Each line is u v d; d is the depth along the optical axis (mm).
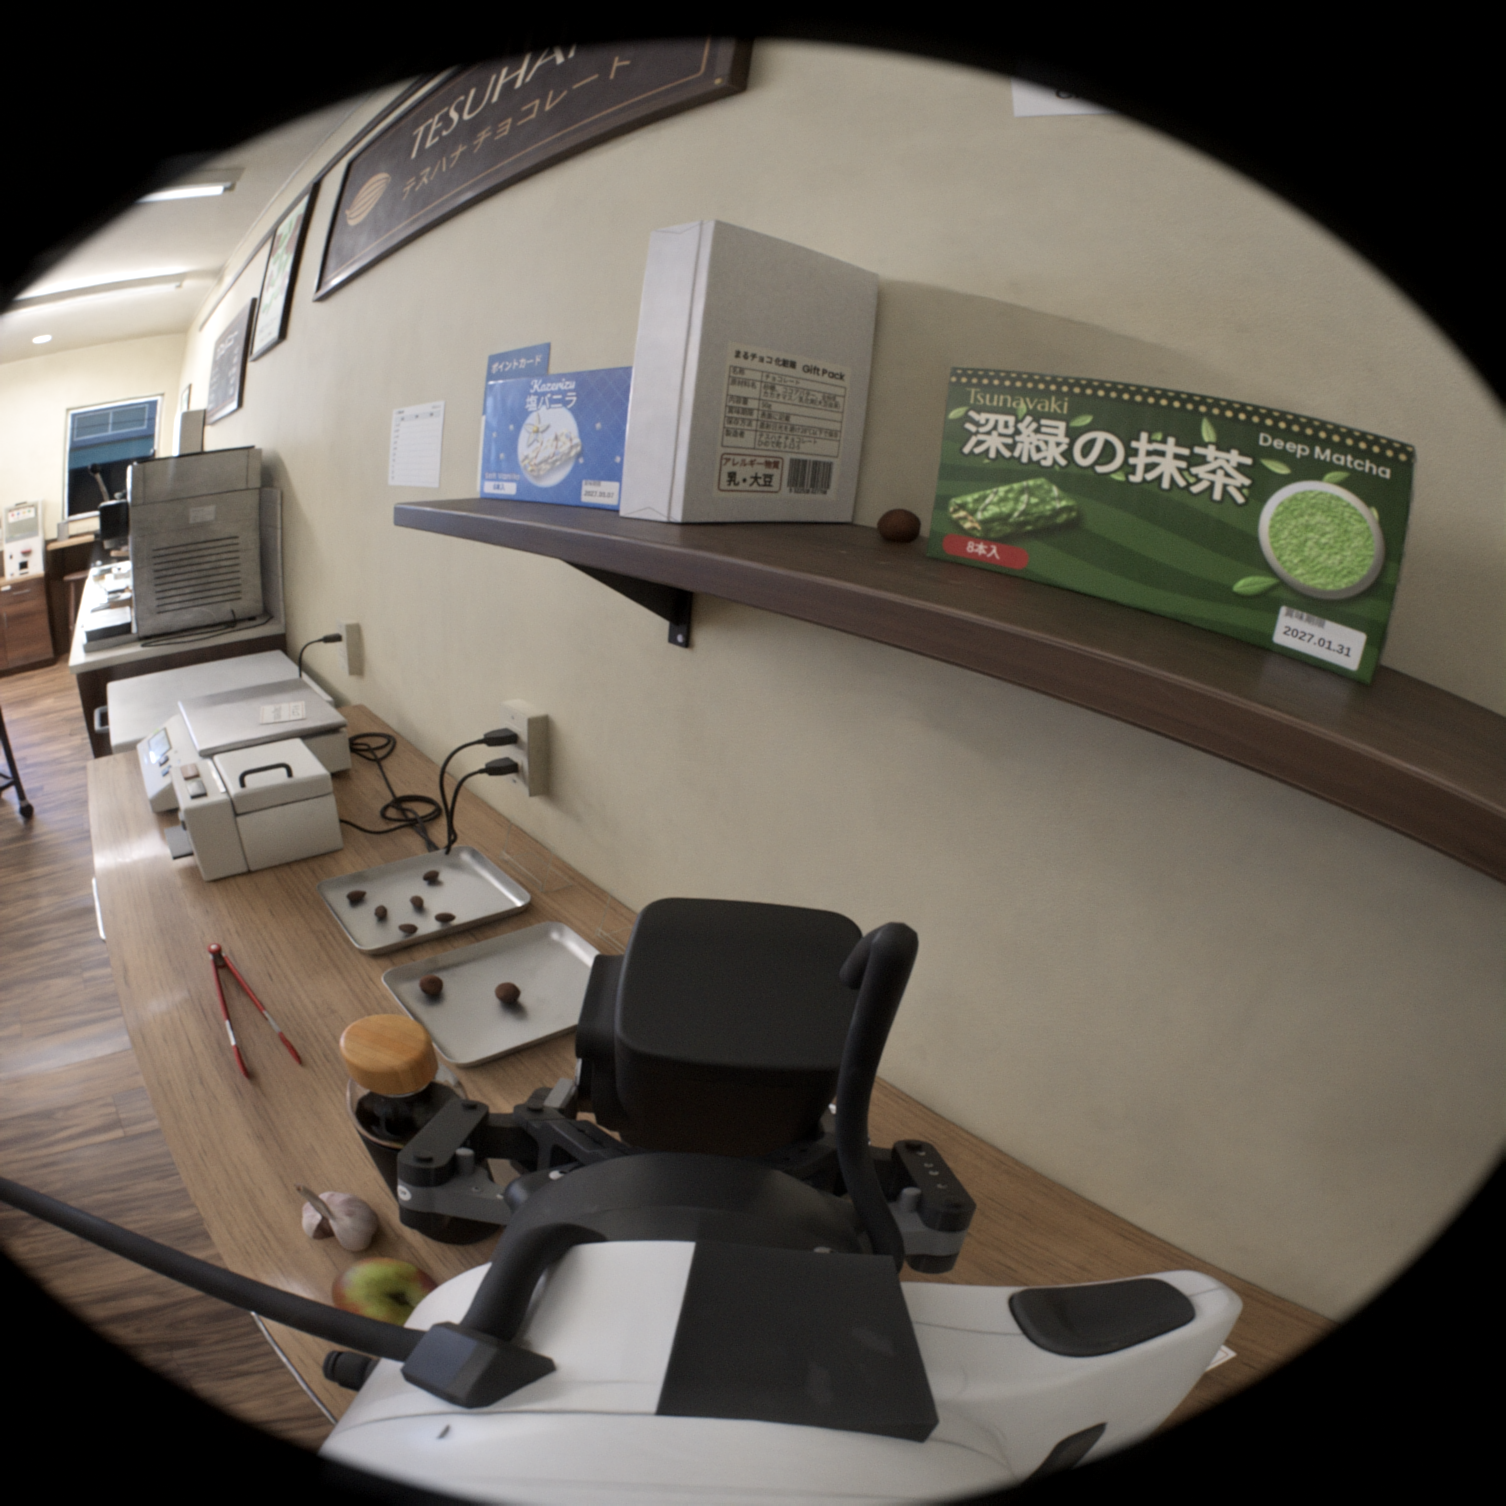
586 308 655
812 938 232
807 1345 65
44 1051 1327
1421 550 256
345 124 1104
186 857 892
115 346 3504
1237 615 263
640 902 877
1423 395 215
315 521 1484
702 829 754
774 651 619
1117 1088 478
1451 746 167
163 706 1396
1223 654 231
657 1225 109
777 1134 233
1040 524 317
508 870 949
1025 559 329
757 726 658
